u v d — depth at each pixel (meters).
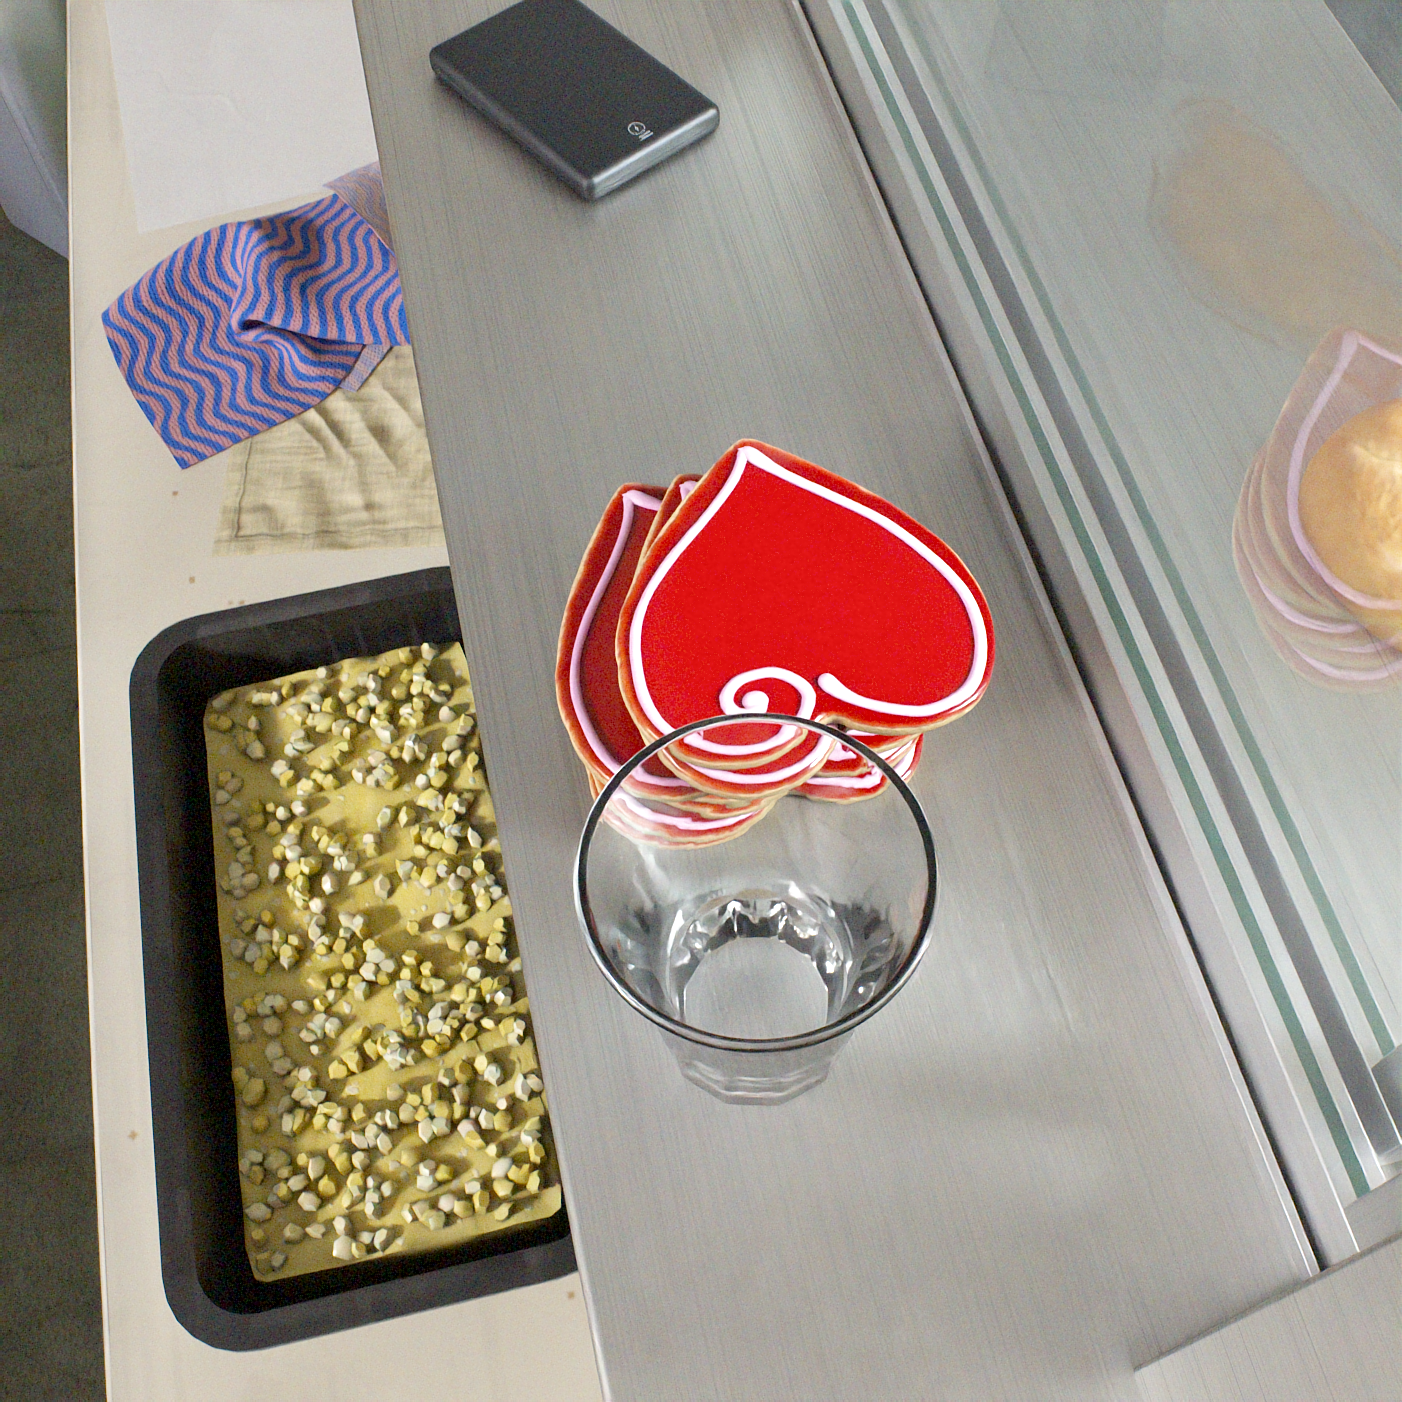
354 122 0.975
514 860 0.446
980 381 0.508
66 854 1.704
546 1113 0.618
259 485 0.829
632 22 0.636
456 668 0.722
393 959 0.648
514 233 0.574
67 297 2.132
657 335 0.548
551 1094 0.412
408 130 0.604
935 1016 0.421
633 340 0.547
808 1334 0.380
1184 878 0.422
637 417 0.529
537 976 0.429
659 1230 0.394
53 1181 1.523
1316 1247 0.383
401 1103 0.621
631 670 0.405
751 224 0.575
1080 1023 0.420
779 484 0.437
